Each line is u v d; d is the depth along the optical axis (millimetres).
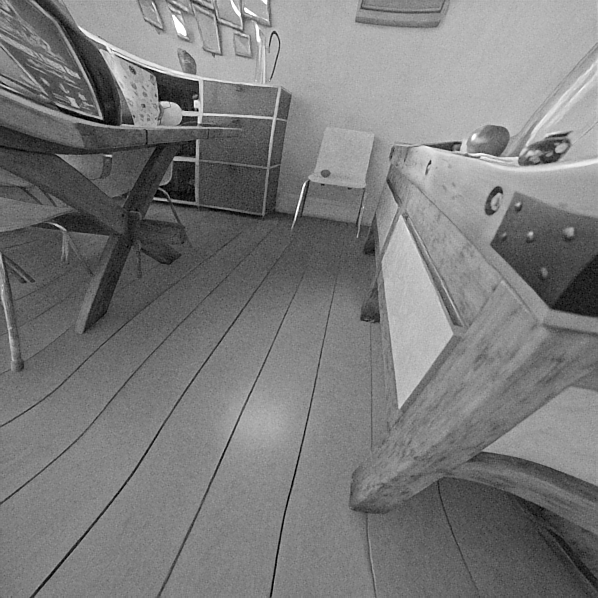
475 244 364
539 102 1504
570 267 187
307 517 568
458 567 561
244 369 943
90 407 730
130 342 982
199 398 824
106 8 2013
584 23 1579
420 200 779
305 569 516
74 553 524
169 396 815
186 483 599
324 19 1815
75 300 1138
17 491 587
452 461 380
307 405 850
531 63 1788
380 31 1803
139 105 751
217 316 1171
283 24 1849
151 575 505
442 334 411
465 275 410
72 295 1165
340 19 1805
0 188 2367
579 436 372
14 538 545
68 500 565
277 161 2266
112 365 880
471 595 548
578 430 365
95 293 1008
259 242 1932
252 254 1748
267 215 2499
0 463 617
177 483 595
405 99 1958
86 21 2064
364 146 2113
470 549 581
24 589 514
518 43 1797
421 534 575
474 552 580
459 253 449
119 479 587
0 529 554
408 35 1798
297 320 1213
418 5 1746
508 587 569
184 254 1633
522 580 580
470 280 392
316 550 531
